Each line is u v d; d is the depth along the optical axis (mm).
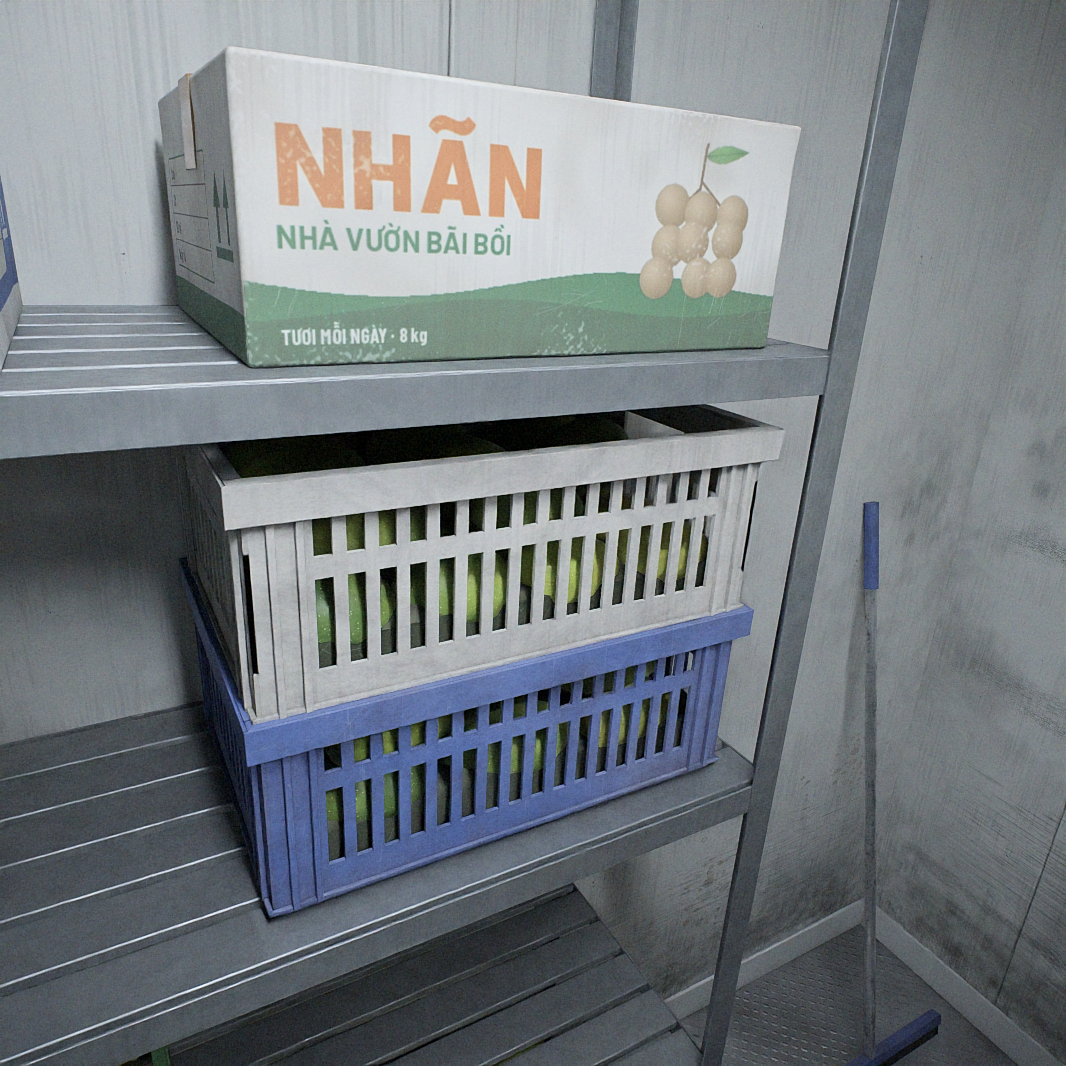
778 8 1049
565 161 568
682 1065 1053
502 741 729
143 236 789
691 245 645
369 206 514
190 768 852
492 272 569
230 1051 1040
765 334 718
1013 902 1693
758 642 1478
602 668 742
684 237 639
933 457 1548
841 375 715
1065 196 1426
